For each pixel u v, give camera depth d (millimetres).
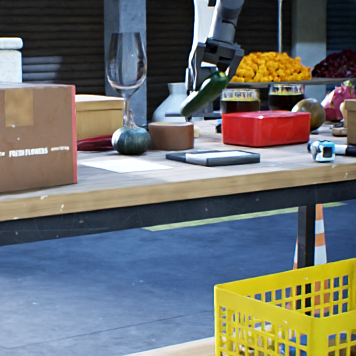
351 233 4989
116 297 3837
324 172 1662
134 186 1467
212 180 1540
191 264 4373
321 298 2430
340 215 5498
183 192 1514
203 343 2597
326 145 1688
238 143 1965
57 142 1466
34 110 1436
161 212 1524
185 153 1803
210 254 4567
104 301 3782
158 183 1489
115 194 1451
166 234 5050
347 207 5749
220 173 1582
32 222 1410
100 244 4831
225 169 1629
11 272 4277
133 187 1466
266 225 5245
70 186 1468
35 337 3336
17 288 3998
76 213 1446
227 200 1588
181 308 3666
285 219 5407
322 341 1970
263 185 1595
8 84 1529
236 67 2242
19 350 3200
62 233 1438
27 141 1436
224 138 1997
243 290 2285
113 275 4194
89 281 4097
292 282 2369
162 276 4163
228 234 5024
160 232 5104
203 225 5274
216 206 1578
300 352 2228
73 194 1415
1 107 1403
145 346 3223
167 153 1788
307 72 7463
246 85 7009
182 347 2567
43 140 1451
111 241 4898
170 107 7078
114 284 4040
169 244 4806
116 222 1484
